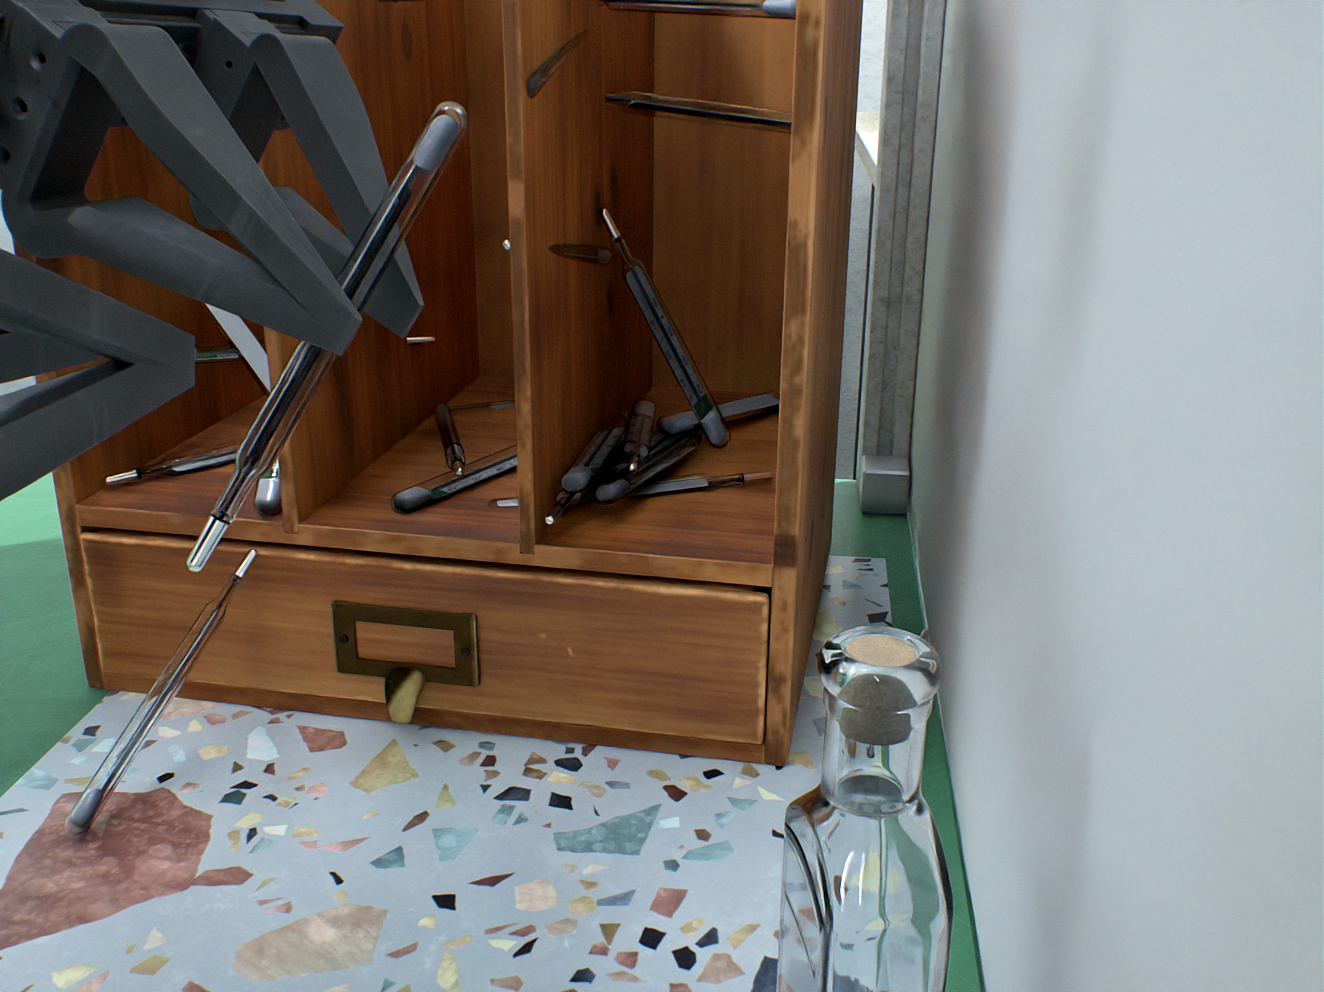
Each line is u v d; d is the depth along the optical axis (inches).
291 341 19.57
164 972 15.73
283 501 20.13
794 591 19.00
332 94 12.51
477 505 21.05
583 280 21.20
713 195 25.97
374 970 15.79
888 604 25.53
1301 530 6.49
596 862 17.81
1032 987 12.75
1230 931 7.22
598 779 19.71
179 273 11.18
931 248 27.87
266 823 18.58
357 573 20.21
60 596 25.65
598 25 20.88
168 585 20.99
